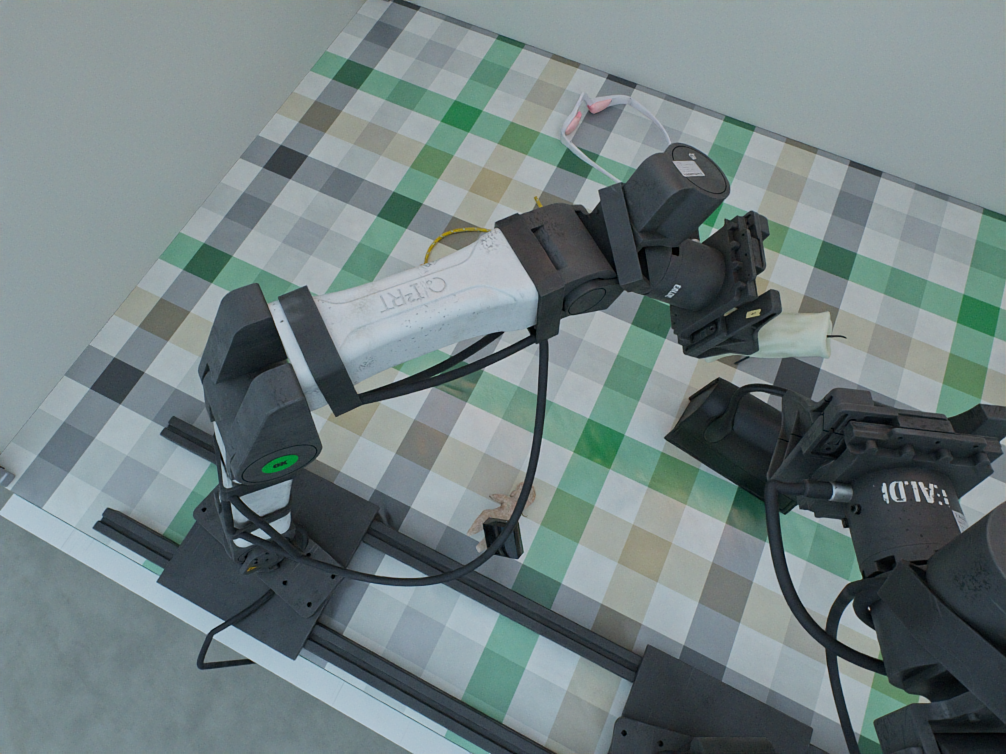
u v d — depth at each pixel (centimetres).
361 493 85.0
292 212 102.1
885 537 34.4
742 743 59.8
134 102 83.0
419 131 108.6
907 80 91.6
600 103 108.0
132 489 85.1
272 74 105.1
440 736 74.5
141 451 87.1
